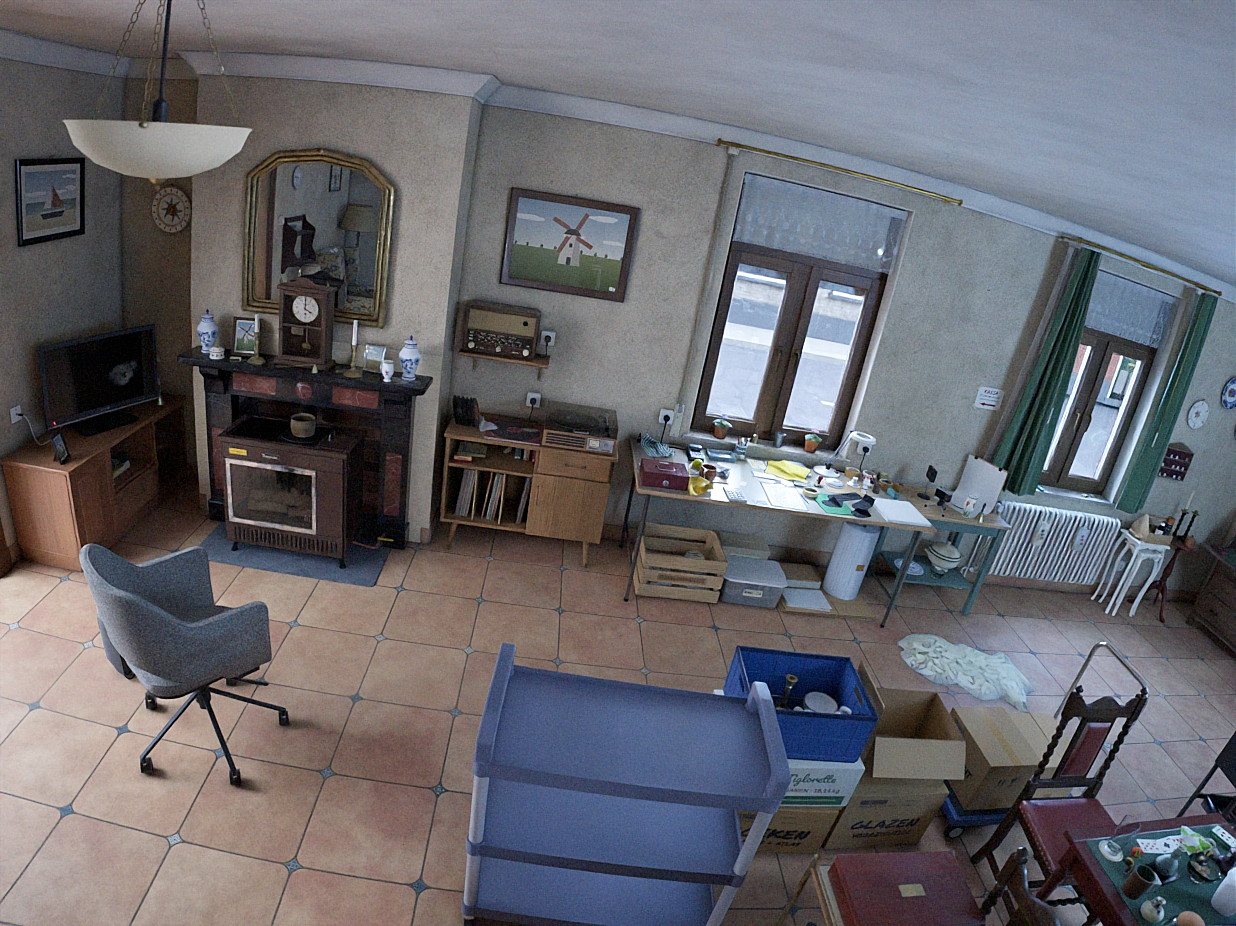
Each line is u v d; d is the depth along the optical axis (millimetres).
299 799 2387
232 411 3776
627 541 4318
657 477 3765
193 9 1949
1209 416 4564
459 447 4212
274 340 3719
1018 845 2665
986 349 4300
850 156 3727
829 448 4676
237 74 3136
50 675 2571
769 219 4148
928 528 3912
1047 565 4824
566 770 1755
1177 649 4475
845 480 4406
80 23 2188
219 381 3641
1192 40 797
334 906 2020
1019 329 4252
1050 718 2909
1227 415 4567
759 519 4718
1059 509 4715
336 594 3612
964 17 1055
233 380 3680
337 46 2707
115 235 3706
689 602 4170
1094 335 4417
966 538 4864
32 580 3089
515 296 4065
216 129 1184
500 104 3626
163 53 1173
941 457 4595
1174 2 712
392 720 2873
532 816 1986
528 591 3986
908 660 3913
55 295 3248
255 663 2349
